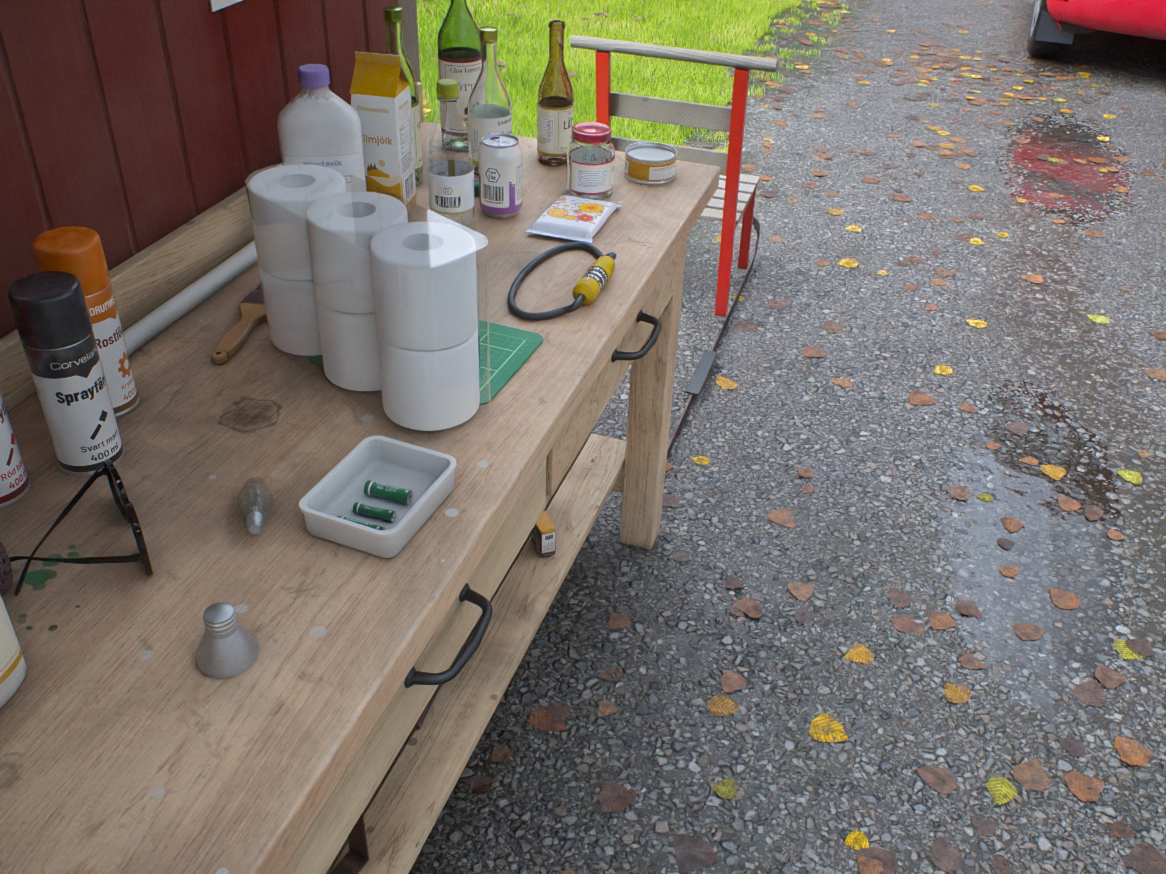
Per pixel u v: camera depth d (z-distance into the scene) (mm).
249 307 1378
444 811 1730
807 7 6109
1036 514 2406
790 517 2365
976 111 4699
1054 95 4924
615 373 1606
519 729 1869
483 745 1838
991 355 2976
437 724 1606
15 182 1163
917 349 2989
